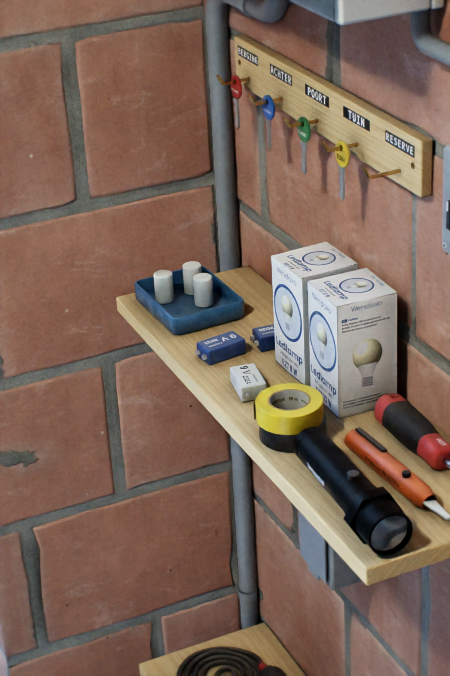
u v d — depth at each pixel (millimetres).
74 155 1647
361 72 1337
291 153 1518
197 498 1918
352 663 1695
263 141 1585
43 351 1733
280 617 1885
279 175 1559
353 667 1695
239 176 1658
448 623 1439
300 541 1584
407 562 1186
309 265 1403
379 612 1586
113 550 1896
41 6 1560
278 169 1558
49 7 1564
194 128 1695
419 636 1508
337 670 1745
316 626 1775
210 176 1732
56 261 1692
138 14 1609
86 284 1720
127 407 1815
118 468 1849
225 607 2016
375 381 1374
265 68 1494
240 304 1560
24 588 1861
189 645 2017
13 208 1641
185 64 1658
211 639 2029
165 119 1675
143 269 1744
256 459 1343
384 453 1282
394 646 1571
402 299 1368
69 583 1888
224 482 1926
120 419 1819
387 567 1179
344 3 1137
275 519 1822
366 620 1632
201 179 1729
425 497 1226
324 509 1247
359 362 1357
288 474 1298
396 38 1264
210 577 1982
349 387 1365
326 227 1483
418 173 1256
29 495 1806
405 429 1312
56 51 1586
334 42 1371
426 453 1288
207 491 1920
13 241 1659
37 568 1858
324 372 1381
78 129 1637
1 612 1860
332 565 1534
